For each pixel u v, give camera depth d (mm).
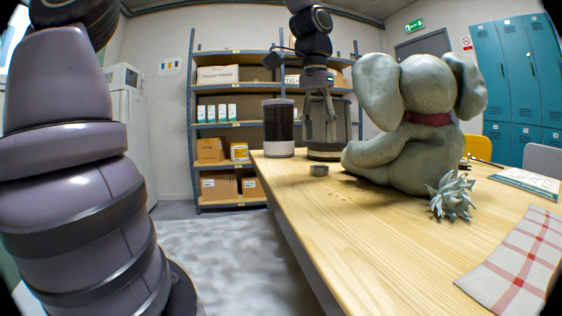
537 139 363
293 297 193
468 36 998
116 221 78
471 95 139
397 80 175
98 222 65
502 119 681
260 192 1876
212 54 1496
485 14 643
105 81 94
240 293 199
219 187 1778
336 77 1868
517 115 530
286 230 182
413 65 167
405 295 69
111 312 55
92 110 79
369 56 190
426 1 1334
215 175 1746
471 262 69
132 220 98
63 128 51
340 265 107
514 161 593
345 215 180
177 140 1956
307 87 300
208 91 1825
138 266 89
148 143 1705
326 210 195
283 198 234
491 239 78
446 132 173
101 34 90
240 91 1988
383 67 181
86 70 66
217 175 1751
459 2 885
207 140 1676
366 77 185
